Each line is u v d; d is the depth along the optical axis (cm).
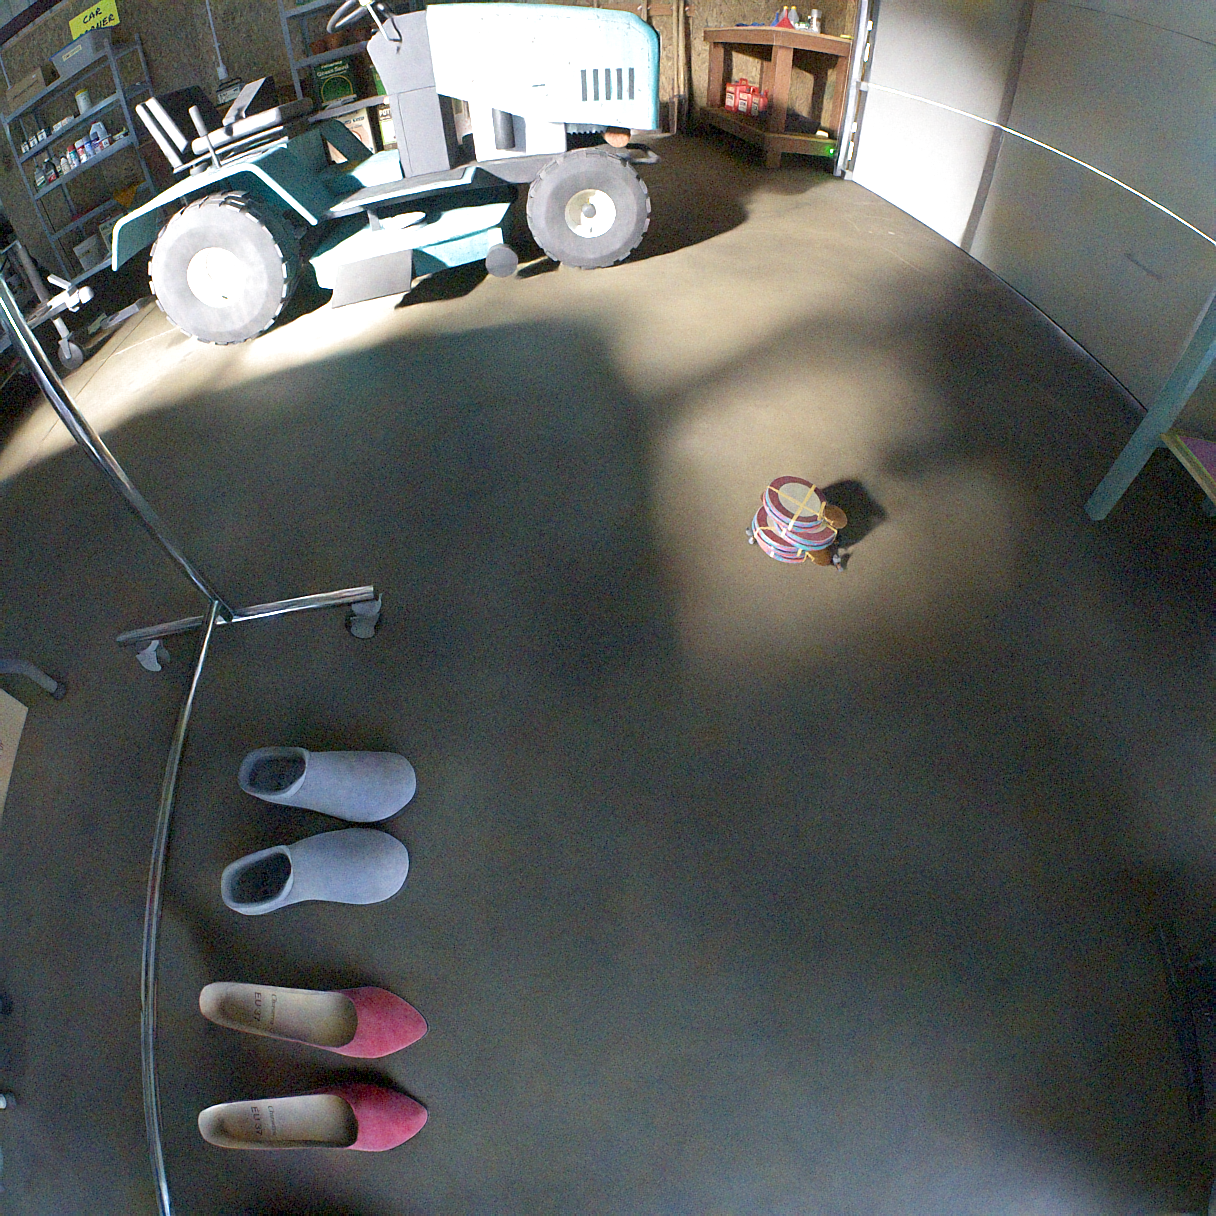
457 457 104.3
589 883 63.1
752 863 64.0
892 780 69.0
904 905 60.2
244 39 197.1
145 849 62.3
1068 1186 37.0
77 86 156.7
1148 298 109.9
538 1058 52.1
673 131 319.5
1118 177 99.8
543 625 82.7
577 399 114.0
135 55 164.3
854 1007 54.2
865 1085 49.1
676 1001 55.6
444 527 94.0
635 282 149.4
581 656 79.8
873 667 78.3
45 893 56.2
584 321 134.8
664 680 77.6
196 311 129.0
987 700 74.9
